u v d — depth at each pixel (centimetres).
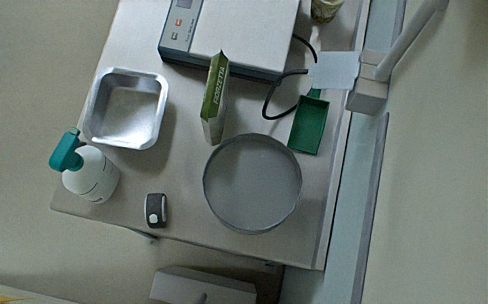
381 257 58.1
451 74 48.0
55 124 200.2
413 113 58.1
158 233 100.7
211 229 100.9
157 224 96.4
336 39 113.9
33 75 206.0
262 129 107.2
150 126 106.7
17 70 206.5
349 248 76.7
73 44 210.5
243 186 98.4
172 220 101.2
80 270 184.4
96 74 109.9
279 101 109.2
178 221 101.2
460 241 37.7
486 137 37.2
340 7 108.9
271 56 101.5
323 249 94.4
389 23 84.8
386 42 83.8
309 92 108.8
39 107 202.1
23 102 202.5
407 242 50.0
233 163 99.7
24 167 194.9
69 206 101.5
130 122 106.8
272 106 108.8
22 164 195.2
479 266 33.8
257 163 99.9
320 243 94.7
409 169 54.8
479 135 38.5
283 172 99.5
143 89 108.4
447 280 38.5
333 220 97.2
